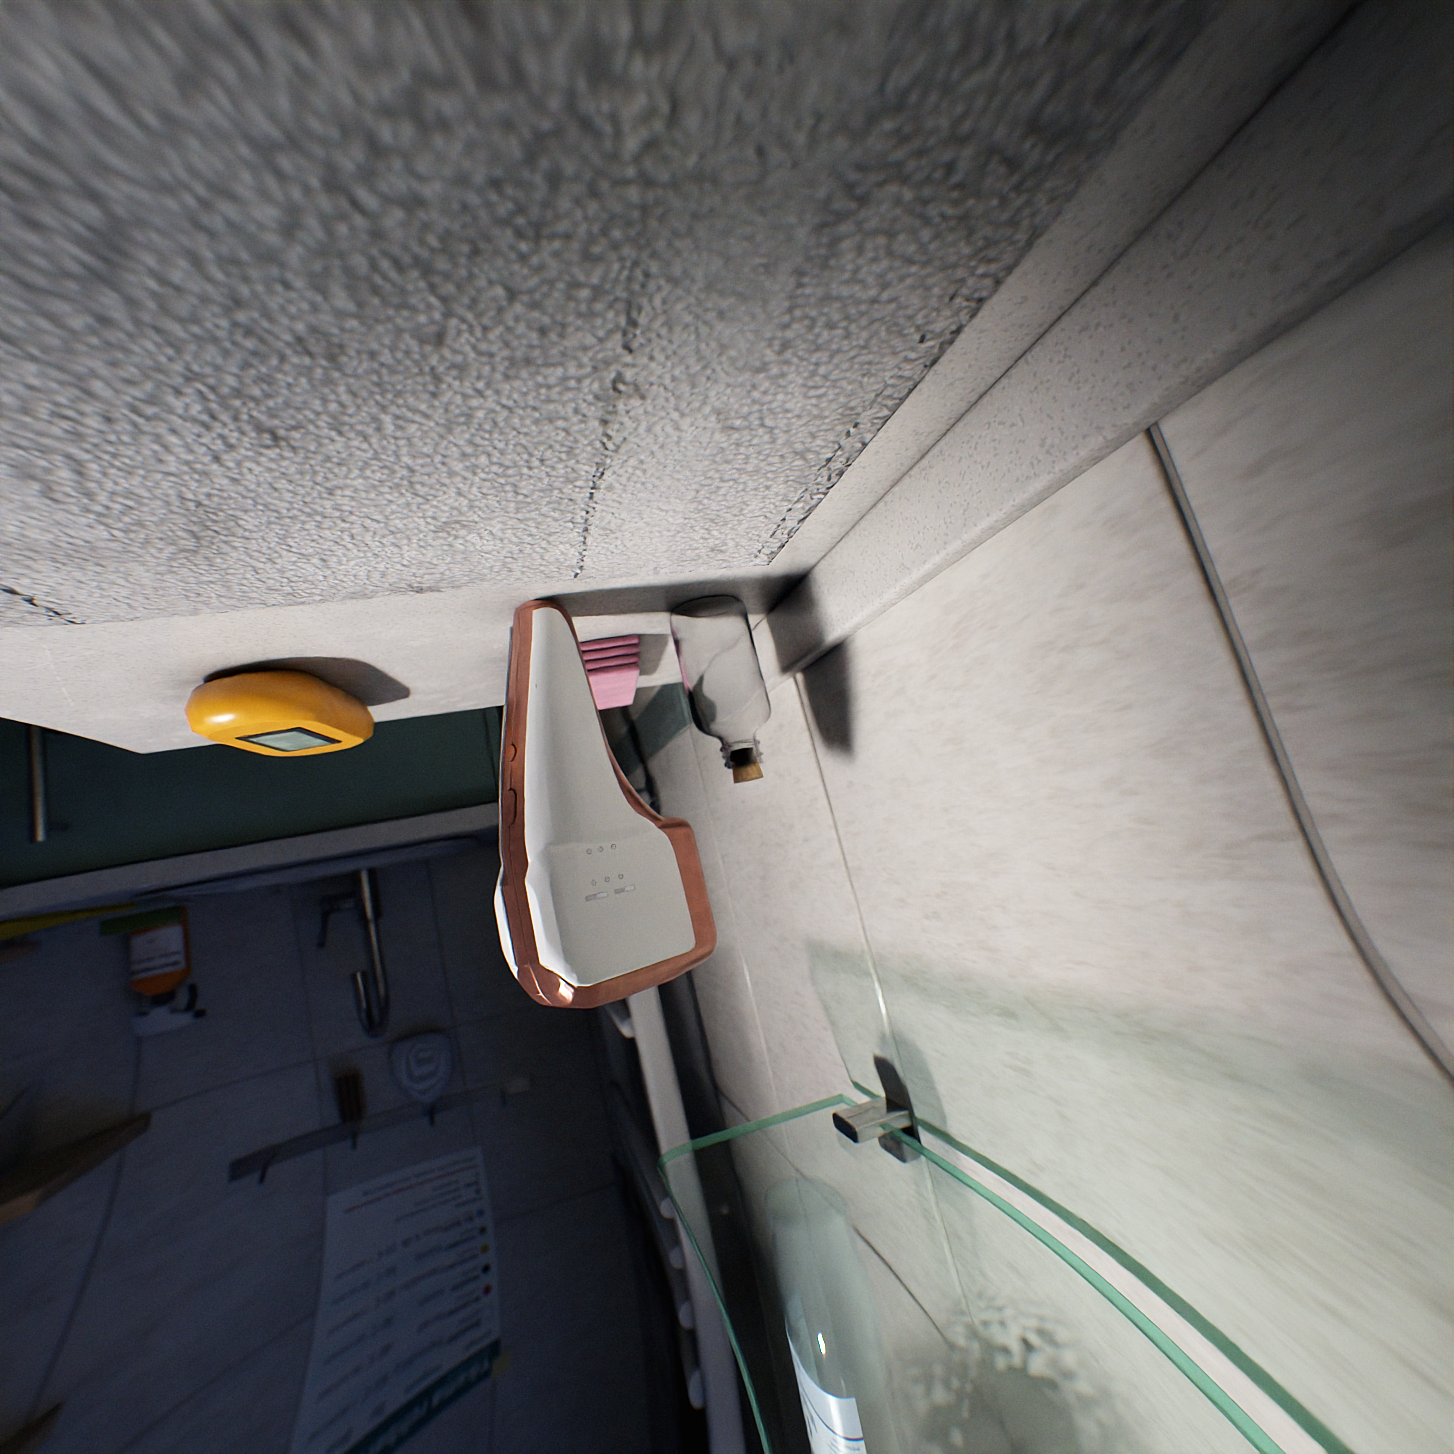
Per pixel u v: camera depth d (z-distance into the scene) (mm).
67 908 966
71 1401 1269
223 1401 1292
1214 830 189
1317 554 155
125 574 222
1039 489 213
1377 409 145
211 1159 1325
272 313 137
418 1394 1335
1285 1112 187
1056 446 201
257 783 968
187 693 355
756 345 175
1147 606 197
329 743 398
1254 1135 196
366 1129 1381
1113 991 232
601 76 109
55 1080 1308
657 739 800
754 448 223
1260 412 161
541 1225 1420
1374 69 140
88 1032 1326
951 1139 345
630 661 403
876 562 297
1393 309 144
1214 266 155
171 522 199
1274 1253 204
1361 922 162
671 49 109
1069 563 220
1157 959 213
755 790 522
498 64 107
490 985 1503
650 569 303
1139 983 221
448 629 340
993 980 293
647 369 176
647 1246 871
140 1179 1305
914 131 127
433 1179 1391
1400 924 156
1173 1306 241
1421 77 136
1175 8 127
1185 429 177
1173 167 156
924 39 116
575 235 133
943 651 286
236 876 1007
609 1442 1391
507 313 149
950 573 274
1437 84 135
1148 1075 224
